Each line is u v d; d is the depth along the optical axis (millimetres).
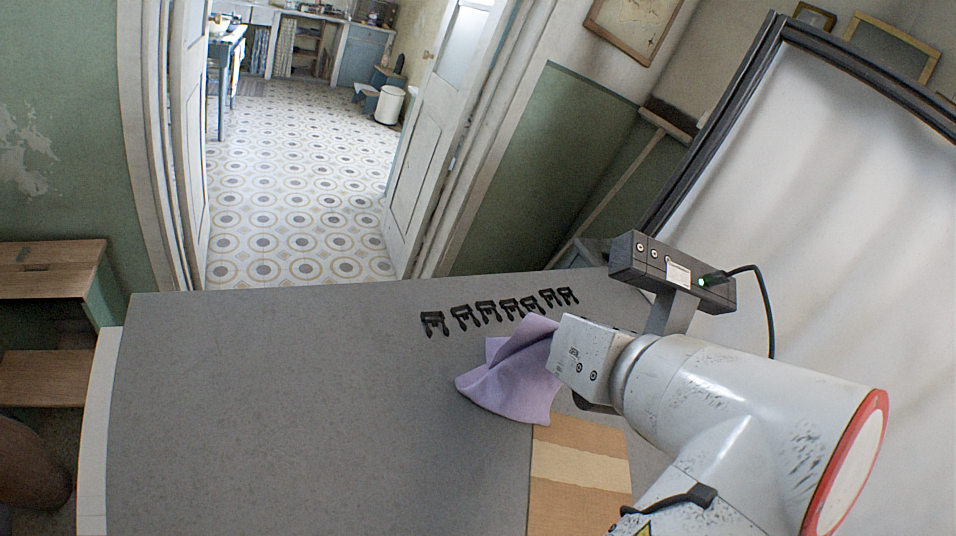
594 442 395
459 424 366
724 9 899
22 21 299
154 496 191
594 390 227
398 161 1731
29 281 506
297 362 353
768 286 513
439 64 1368
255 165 2059
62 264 589
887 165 309
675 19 1001
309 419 310
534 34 896
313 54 3710
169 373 278
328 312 420
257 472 250
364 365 383
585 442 392
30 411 544
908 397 272
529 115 1103
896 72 242
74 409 679
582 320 274
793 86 428
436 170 1348
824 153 408
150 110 607
